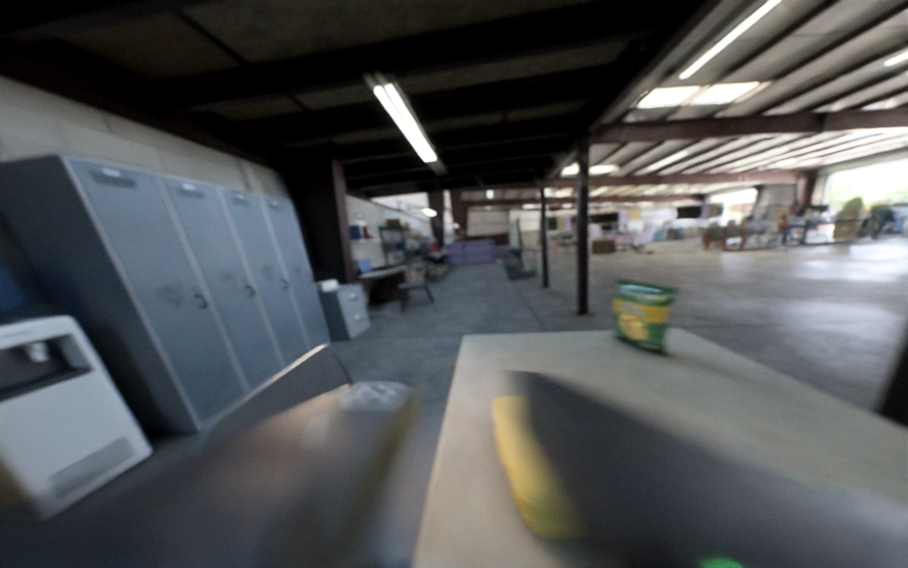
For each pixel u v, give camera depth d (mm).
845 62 5902
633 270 5729
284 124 2199
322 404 70
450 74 1731
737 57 5715
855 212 7961
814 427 411
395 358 2098
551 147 3089
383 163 3344
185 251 1377
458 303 3866
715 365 614
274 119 2113
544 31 1367
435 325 2885
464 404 540
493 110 1961
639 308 692
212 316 1479
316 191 2823
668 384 554
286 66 1533
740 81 6567
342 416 62
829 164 13880
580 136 2373
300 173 2785
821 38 5182
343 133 2128
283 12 1202
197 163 1893
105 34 1243
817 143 10689
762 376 556
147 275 1214
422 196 9905
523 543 285
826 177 14109
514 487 309
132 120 1552
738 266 5187
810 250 6773
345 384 754
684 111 8053
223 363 1512
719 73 6271
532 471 311
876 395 1248
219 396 1471
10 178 1045
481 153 3188
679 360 650
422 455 671
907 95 7212
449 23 1332
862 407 1179
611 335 840
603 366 650
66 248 1115
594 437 52
